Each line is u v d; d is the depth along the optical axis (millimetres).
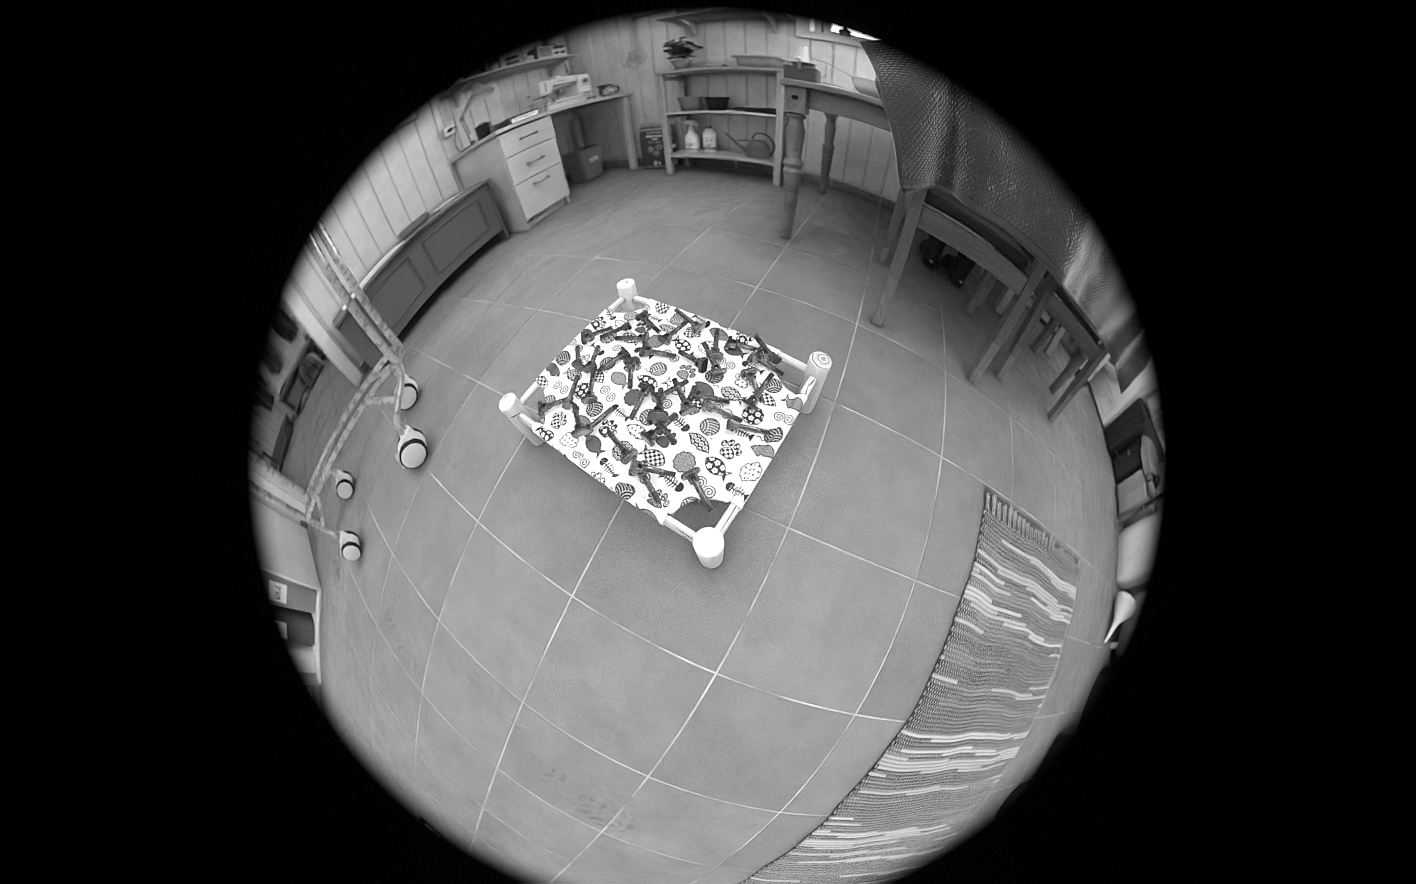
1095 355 341
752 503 631
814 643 523
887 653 499
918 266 970
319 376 1233
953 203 389
